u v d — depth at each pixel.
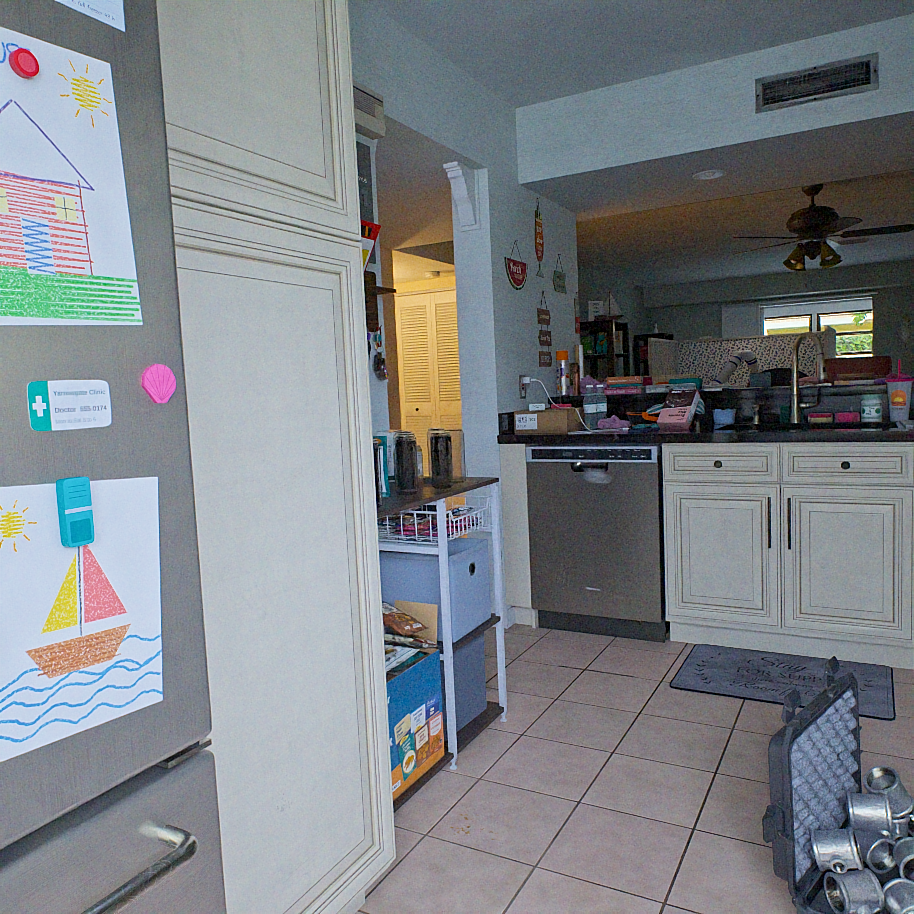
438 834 1.940
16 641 0.728
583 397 3.910
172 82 1.108
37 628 0.747
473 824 1.977
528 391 3.790
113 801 0.838
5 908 0.721
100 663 0.808
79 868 0.788
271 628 1.293
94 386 0.800
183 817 0.906
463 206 3.397
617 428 3.559
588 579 3.336
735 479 3.005
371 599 1.547
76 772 0.785
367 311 2.425
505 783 2.174
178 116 1.118
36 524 0.746
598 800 2.063
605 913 1.624
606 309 8.615
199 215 1.150
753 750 2.299
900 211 6.462
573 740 2.416
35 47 0.744
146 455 0.859
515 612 3.627
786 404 3.477
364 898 1.690
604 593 3.307
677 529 3.139
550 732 2.478
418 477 2.468
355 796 1.504
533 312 3.844
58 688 0.766
